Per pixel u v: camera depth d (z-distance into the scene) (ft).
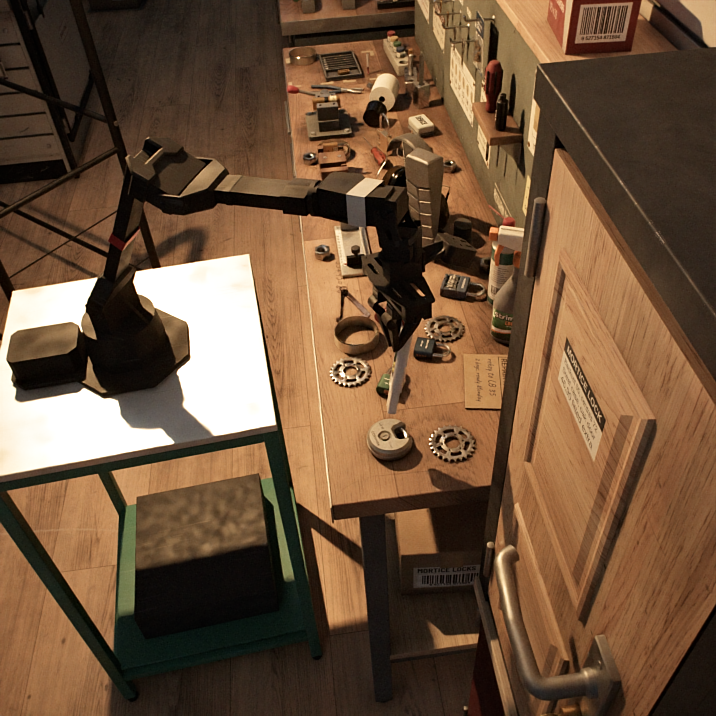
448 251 3.127
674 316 1.335
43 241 10.111
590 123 1.674
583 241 1.797
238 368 4.118
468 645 5.031
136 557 5.613
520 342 2.473
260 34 15.100
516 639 2.111
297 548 4.655
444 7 5.945
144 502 5.971
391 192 2.946
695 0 3.456
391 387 3.478
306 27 7.678
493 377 4.049
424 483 3.579
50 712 5.616
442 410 3.908
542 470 2.341
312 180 3.093
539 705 2.791
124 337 3.941
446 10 5.885
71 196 10.915
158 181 3.139
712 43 3.359
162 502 5.964
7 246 10.061
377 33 7.852
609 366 1.718
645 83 1.806
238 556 5.583
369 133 6.106
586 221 1.763
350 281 4.720
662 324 1.435
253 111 12.644
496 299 4.090
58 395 4.026
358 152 5.892
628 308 1.583
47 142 10.857
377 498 3.528
